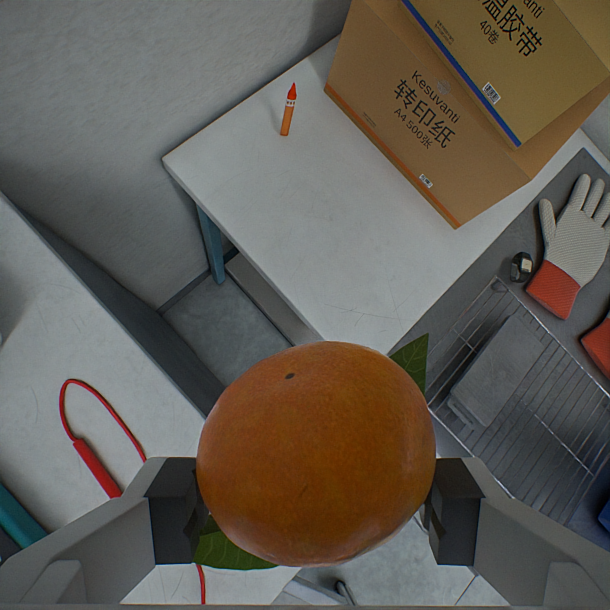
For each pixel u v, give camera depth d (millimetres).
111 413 314
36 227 398
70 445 307
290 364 91
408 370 124
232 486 71
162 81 428
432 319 564
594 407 595
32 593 59
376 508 68
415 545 1258
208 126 544
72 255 473
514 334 541
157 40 380
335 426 71
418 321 559
